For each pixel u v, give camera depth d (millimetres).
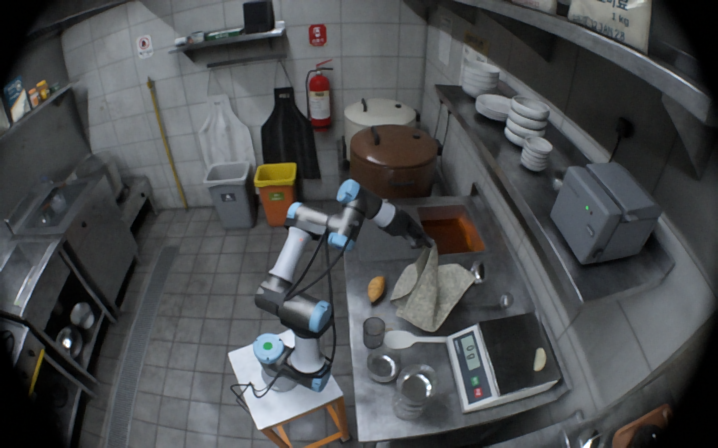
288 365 811
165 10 1767
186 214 2829
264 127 2426
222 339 1896
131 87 2089
